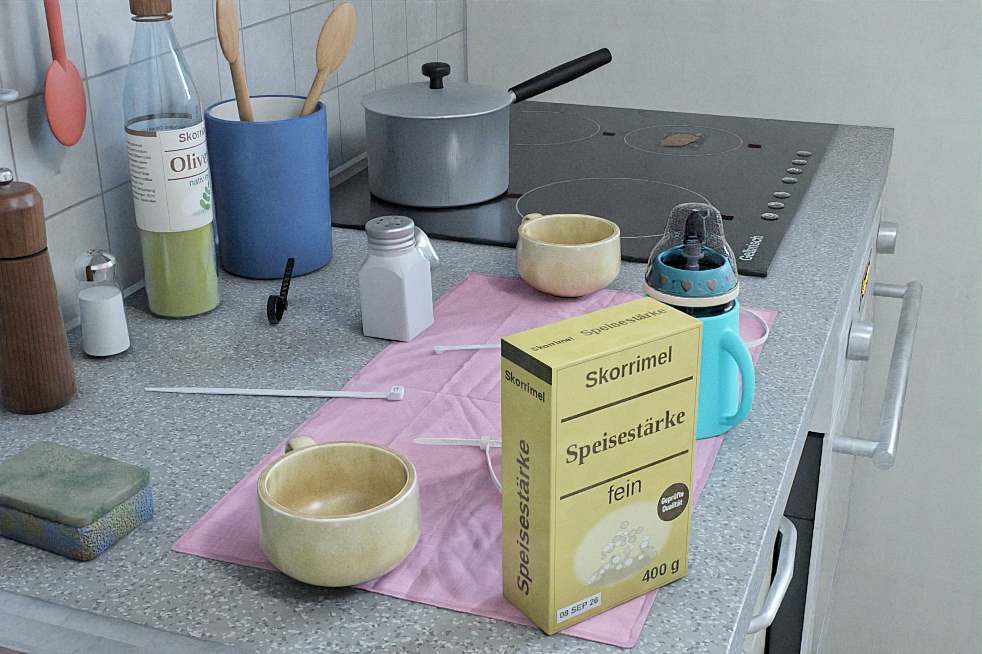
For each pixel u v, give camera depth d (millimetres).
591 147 1573
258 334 1056
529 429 641
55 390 923
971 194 1670
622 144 1585
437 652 664
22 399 916
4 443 883
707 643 669
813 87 1691
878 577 1931
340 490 768
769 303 1109
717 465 845
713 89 1740
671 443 679
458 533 769
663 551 705
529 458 648
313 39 1406
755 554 747
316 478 761
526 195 1390
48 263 903
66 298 1064
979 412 1777
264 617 694
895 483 1863
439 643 671
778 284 1151
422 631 681
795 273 1177
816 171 1471
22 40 974
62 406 933
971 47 1602
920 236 1714
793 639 1313
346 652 665
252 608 702
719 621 687
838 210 1350
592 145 1582
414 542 714
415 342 1036
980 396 1768
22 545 763
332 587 720
